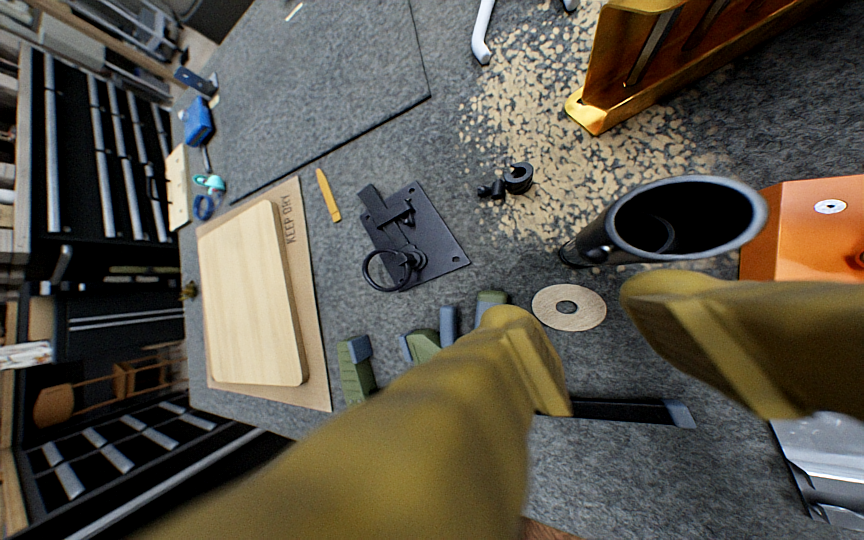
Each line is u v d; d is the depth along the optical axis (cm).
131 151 131.9
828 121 12.5
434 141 23.8
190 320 51.3
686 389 14.7
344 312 29.1
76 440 153.8
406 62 25.1
